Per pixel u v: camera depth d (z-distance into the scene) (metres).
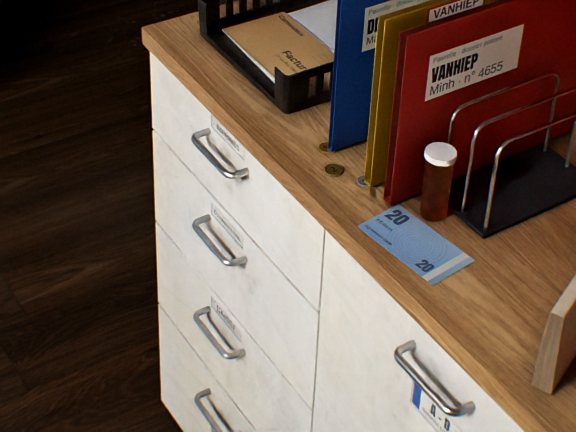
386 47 1.443
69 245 2.835
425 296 1.402
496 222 1.507
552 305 1.398
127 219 2.920
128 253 2.820
